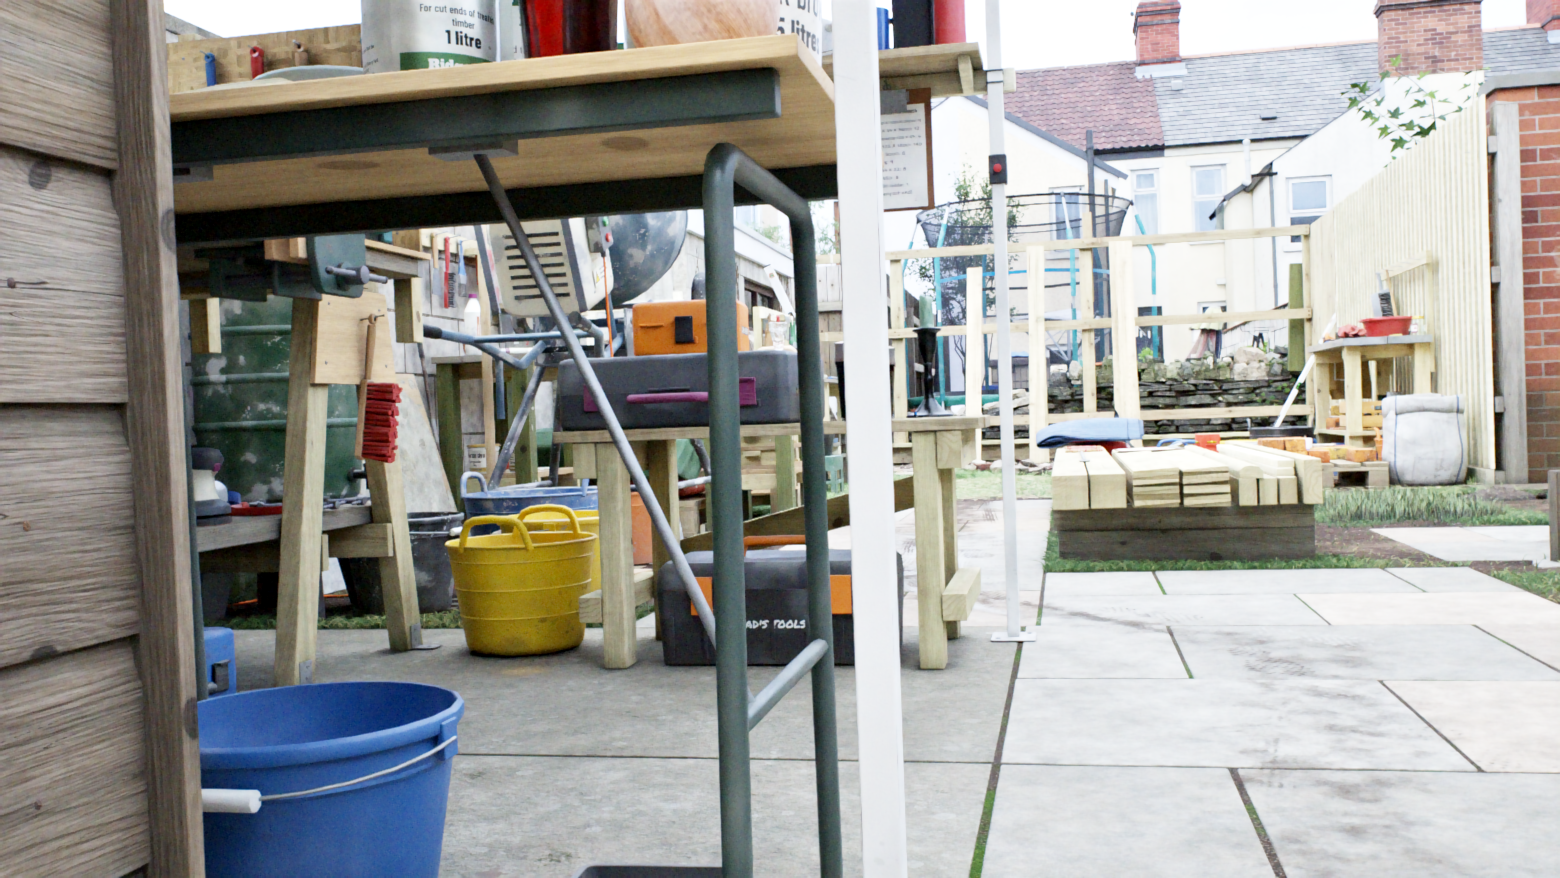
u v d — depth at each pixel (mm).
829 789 1257
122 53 696
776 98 892
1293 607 3055
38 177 650
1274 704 2092
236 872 1115
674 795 1710
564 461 5436
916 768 1796
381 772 1126
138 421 700
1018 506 6462
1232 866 1377
